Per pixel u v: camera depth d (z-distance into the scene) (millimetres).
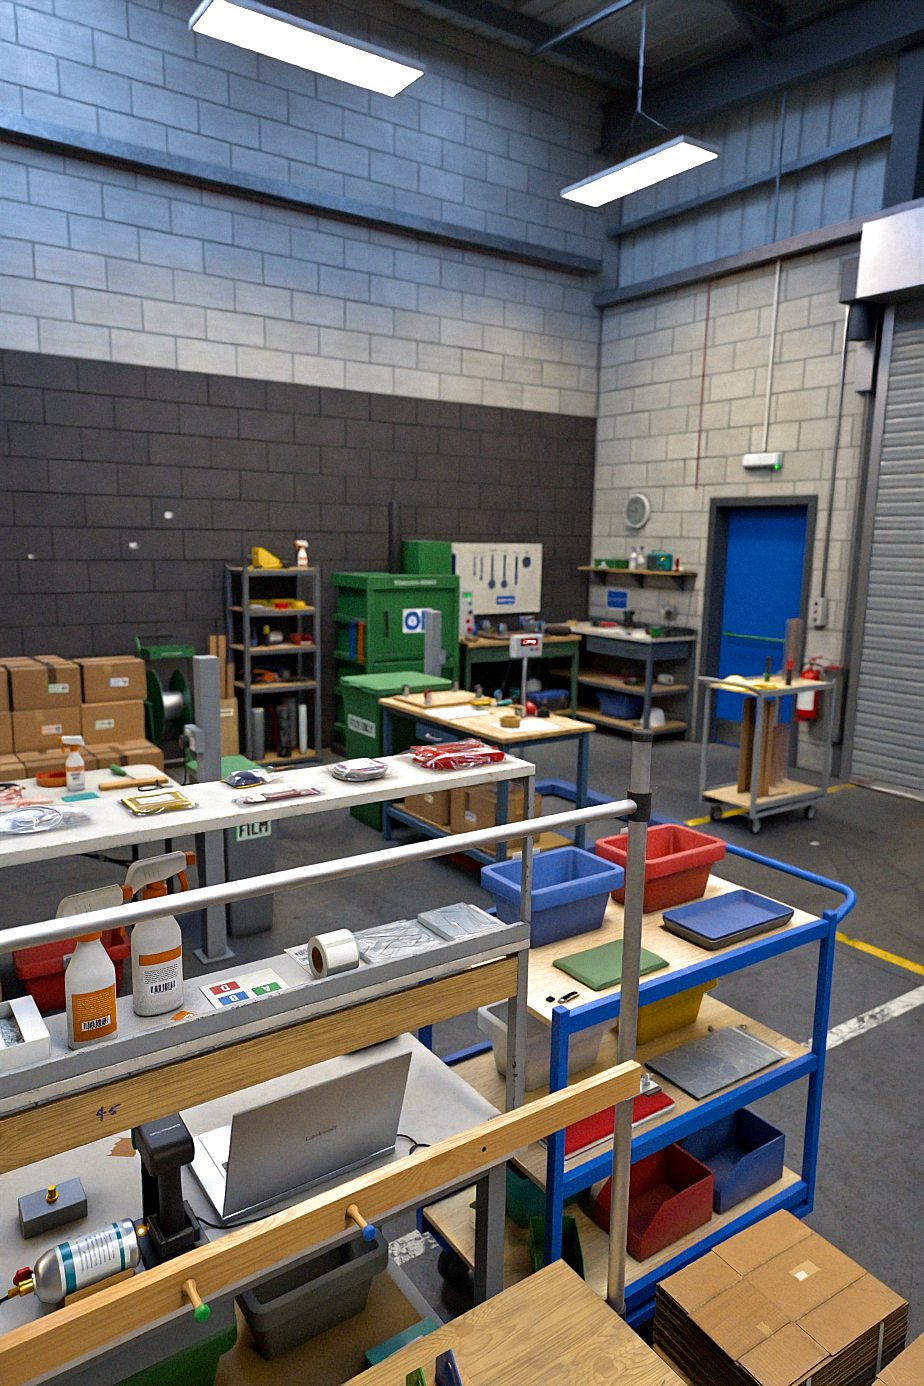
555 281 8395
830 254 6801
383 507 7740
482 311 8004
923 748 6467
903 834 5781
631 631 8368
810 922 2218
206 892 1012
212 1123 1691
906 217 5930
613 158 8562
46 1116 1171
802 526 7339
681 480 8116
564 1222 2126
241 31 4767
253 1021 1317
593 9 7106
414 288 7600
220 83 6515
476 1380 1386
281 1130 1433
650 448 8382
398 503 7224
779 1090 3094
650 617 8553
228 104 6570
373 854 1133
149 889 1310
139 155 6196
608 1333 1469
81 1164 1582
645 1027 2322
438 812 5083
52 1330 939
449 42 7454
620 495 8739
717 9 6997
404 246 7493
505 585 8554
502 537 8491
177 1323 1354
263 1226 1073
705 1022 2451
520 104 7915
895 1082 3157
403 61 5056
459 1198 2287
